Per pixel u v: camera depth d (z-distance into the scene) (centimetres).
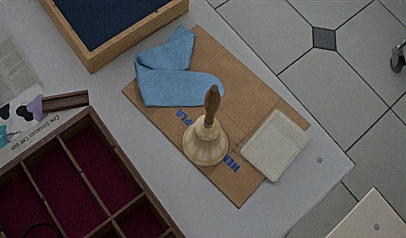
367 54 211.0
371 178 182.9
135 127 89.0
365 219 83.5
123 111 90.4
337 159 88.7
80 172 80.7
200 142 83.4
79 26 98.2
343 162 88.5
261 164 86.2
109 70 94.4
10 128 87.0
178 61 95.2
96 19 99.3
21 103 89.6
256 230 81.5
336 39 213.6
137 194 82.4
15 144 85.6
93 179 83.1
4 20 98.6
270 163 86.4
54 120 88.4
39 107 89.4
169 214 81.8
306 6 221.4
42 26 98.4
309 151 89.1
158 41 98.4
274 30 213.2
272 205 83.8
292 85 200.2
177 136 88.3
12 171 79.8
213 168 85.9
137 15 100.4
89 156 85.0
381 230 82.7
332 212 175.5
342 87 201.7
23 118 88.1
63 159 84.4
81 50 91.0
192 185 84.5
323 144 90.0
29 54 95.0
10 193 80.6
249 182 85.1
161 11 96.6
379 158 187.2
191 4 103.6
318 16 219.1
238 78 95.0
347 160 88.8
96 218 79.9
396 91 202.9
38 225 78.1
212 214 82.3
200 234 80.6
